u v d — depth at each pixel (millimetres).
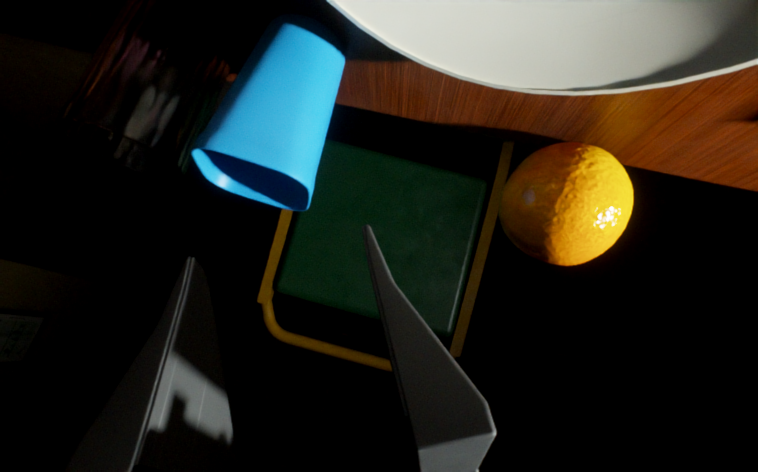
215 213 4137
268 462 4094
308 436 4223
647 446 1771
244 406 4331
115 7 259
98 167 3591
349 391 4334
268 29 219
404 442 4178
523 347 3694
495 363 2623
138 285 4758
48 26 301
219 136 186
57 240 3532
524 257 2868
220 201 3610
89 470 101
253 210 3608
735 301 1491
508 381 3881
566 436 2500
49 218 3405
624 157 269
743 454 1326
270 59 205
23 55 1926
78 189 3616
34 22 301
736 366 887
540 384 3089
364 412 4266
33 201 3233
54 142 3197
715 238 1660
